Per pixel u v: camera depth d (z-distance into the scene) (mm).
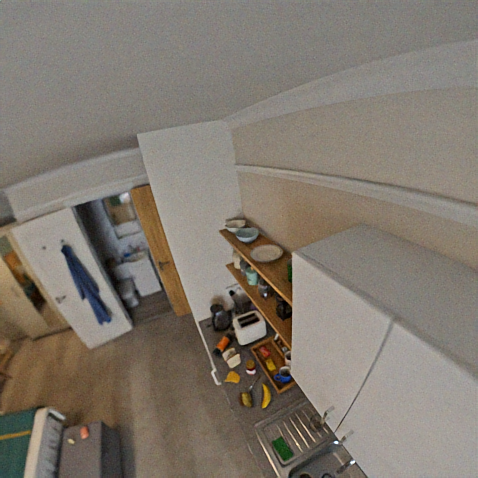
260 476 1256
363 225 626
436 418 233
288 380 1196
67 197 2098
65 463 1054
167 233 1447
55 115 382
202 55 297
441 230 410
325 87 552
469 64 228
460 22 151
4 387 2014
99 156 2046
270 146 996
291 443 899
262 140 1043
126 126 803
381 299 349
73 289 2358
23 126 362
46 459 1027
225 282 1806
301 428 961
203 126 1271
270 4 174
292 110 757
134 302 3511
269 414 1064
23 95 233
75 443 1213
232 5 171
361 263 457
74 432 1296
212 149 1350
